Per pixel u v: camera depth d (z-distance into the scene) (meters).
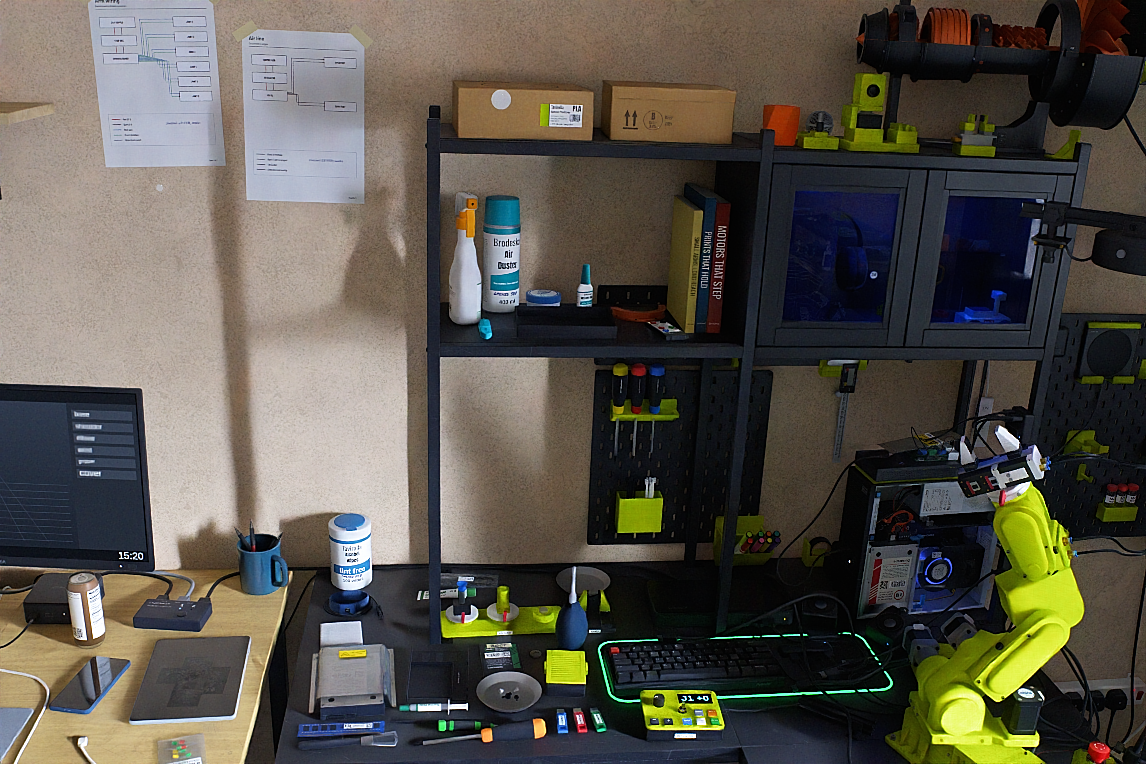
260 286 1.948
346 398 2.039
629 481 2.121
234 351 1.982
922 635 1.727
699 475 2.138
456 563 2.170
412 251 1.961
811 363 2.116
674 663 1.807
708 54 1.907
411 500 2.125
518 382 2.070
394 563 2.166
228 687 1.733
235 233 1.911
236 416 2.024
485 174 1.931
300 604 2.172
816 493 2.230
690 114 1.695
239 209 1.898
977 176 1.731
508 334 1.793
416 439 2.083
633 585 2.128
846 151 1.705
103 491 1.729
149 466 2.036
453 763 1.602
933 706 1.563
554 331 1.779
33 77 1.782
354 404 2.045
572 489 2.159
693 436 2.138
